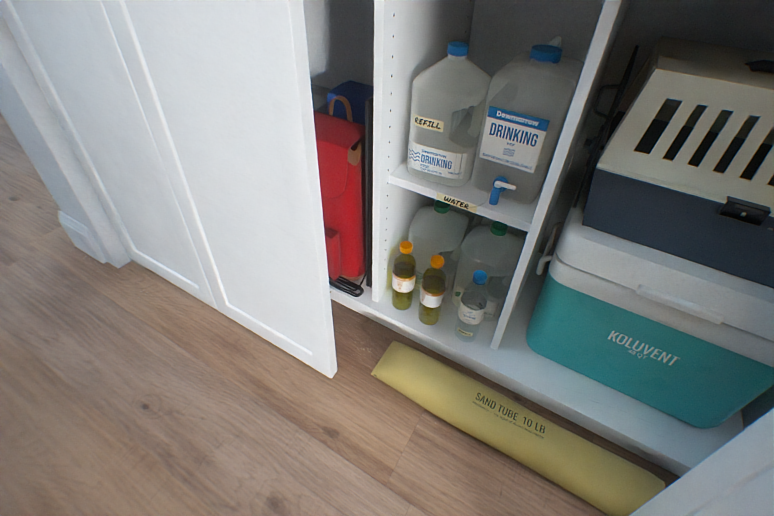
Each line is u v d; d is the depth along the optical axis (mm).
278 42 524
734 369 741
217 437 929
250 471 877
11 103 1006
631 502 793
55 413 958
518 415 914
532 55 746
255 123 646
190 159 810
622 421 881
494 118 742
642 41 861
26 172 1732
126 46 700
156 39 659
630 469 840
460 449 926
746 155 580
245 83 608
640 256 720
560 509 842
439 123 781
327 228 1049
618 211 719
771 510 458
